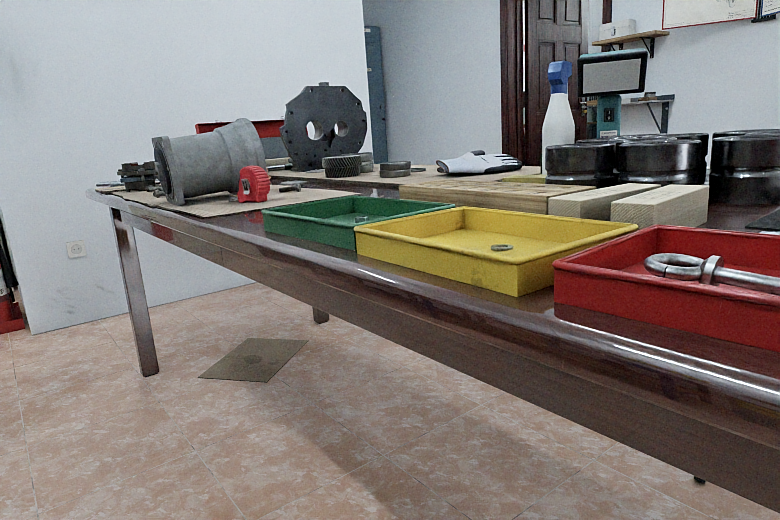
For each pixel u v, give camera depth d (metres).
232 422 1.712
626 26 3.192
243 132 1.215
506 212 0.630
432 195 0.838
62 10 2.545
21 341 2.598
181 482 1.426
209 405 1.834
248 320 2.672
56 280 2.698
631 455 1.407
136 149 2.832
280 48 3.231
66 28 2.566
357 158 1.527
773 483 0.334
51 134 2.593
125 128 2.785
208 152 1.180
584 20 4.446
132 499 1.371
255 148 1.209
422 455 1.470
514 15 4.036
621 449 1.435
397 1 4.926
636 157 0.768
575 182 0.839
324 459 1.483
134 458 1.551
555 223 0.576
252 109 3.182
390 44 5.123
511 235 0.630
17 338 2.644
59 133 2.612
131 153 2.820
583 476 1.338
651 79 3.251
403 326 0.624
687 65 3.076
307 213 0.841
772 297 0.289
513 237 0.618
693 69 3.055
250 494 1.358
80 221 2.723
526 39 4.114
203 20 2.939
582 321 0.358
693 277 0.382
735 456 0.349
